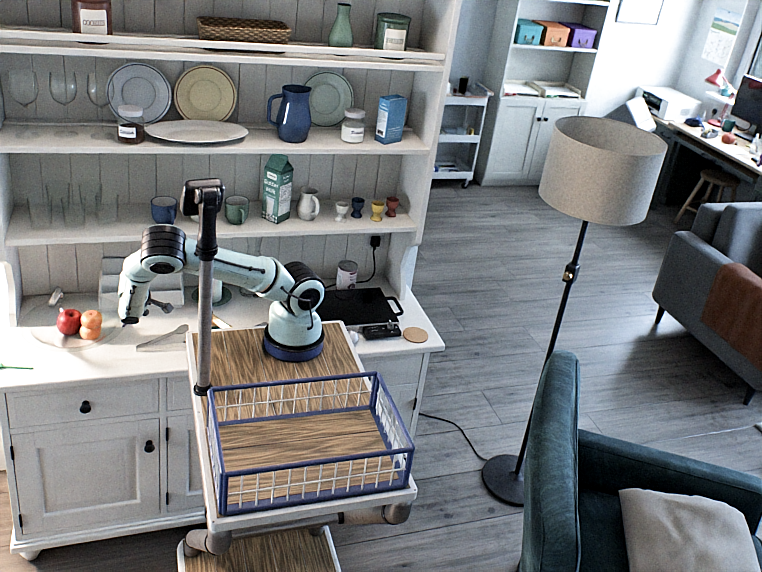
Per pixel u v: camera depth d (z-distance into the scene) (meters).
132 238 2.254
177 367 2.251
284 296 1.956
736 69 6.075
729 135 5.357
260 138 2.327
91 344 2.295
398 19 2.270
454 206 5.550
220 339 2.087
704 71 6.242
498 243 5.085
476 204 5.639
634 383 3.827
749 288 3.667
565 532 1.773
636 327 4.330
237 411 1.833
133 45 2.061
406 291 2.833
